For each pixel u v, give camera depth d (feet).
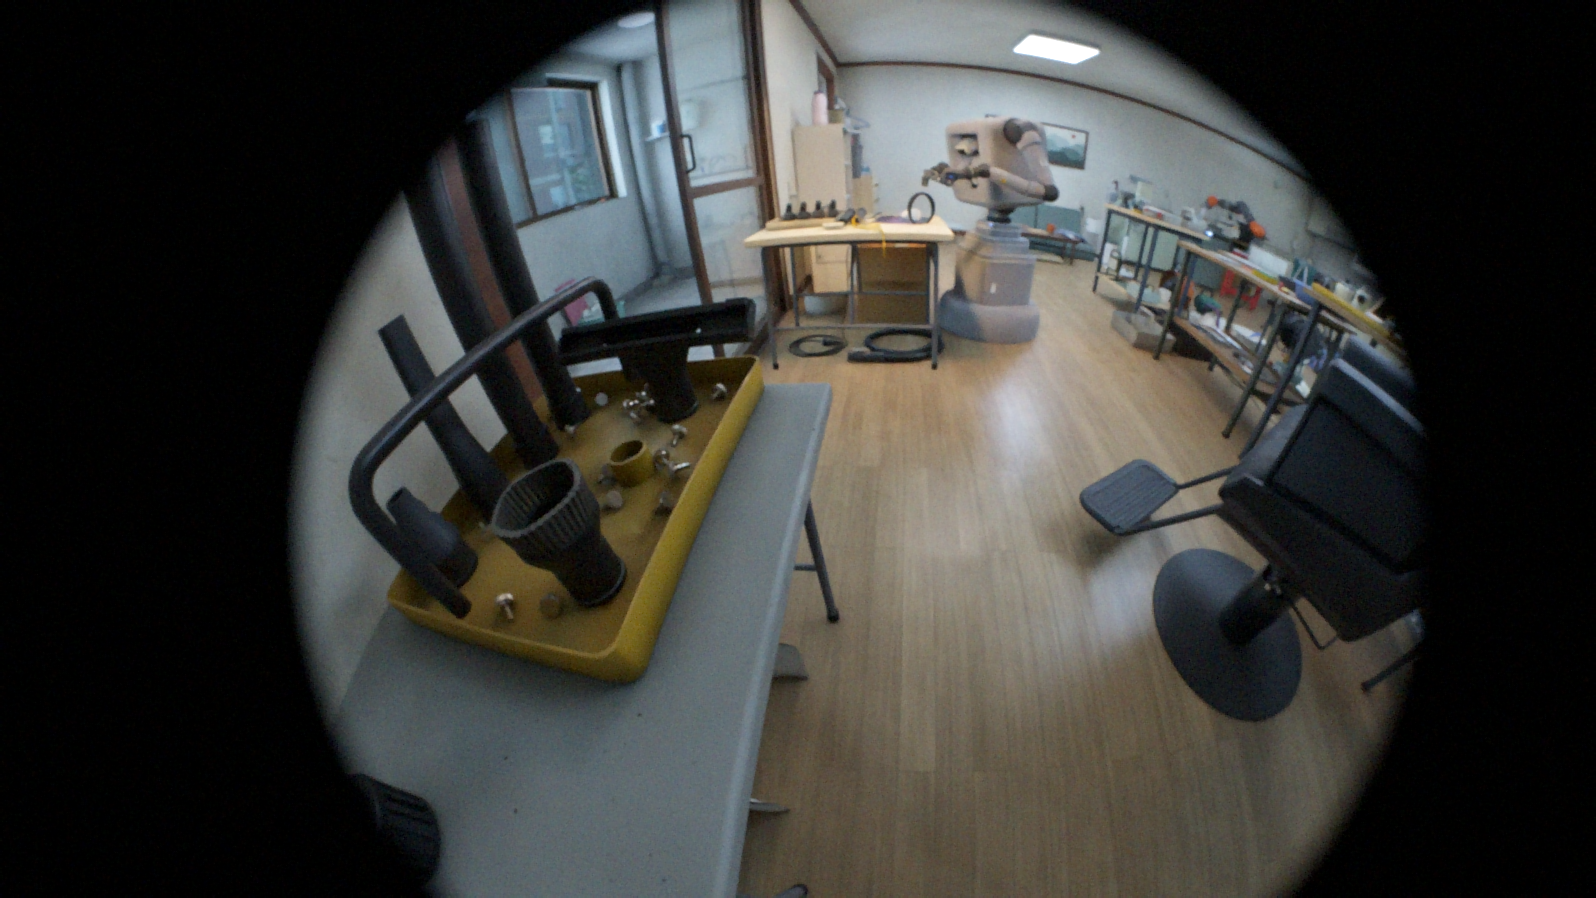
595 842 0.645
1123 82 7.209
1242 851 1.606
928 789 2.298
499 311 1.613
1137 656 2.784
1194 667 2.620
